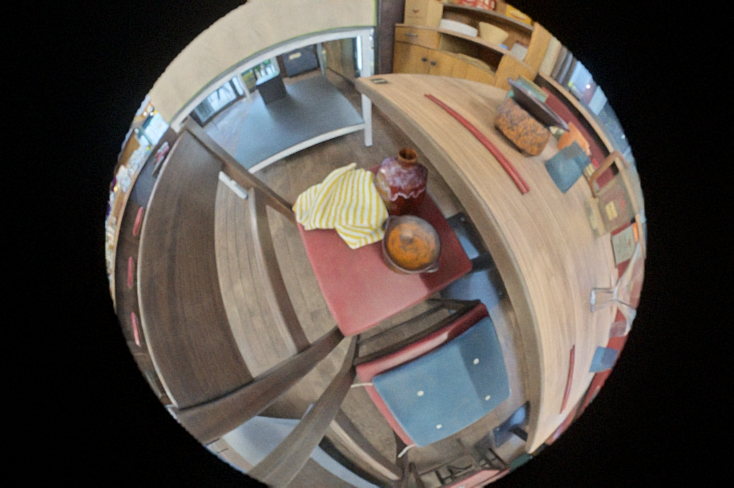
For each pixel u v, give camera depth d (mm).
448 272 368
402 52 667
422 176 304
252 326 695
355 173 439
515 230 129
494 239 138
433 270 274
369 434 485
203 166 137
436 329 350
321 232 399
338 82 1584
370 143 1047
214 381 52
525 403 422
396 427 232
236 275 785
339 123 856
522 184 141
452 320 356
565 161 194
